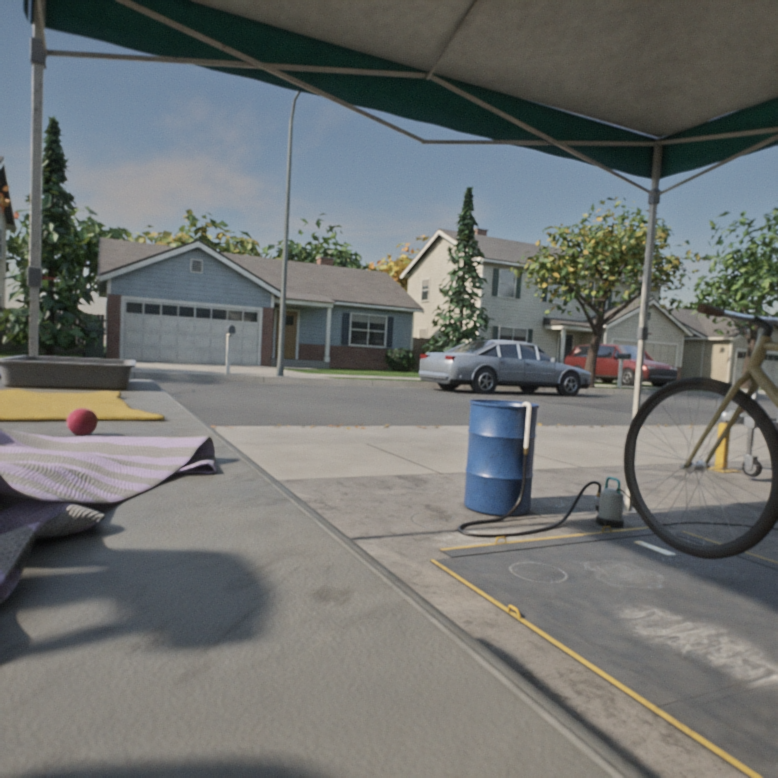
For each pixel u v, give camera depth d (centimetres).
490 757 13.4
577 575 237.4
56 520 25.7
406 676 16.6
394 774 12.7
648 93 297.8
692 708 148.3
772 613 210.4
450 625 20.0
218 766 12.6
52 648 17.0
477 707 15.3
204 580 22.5
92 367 101.5
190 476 39.9
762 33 245.9
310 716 14.5
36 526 21.3
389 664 17.2
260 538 27.8
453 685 16.3
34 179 207.6
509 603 205.5
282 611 20.2
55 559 23.8
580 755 13.6
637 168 335.3
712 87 284.7
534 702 15.5
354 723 14.3
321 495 346.1
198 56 231.7
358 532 278.9
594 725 139.5
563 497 376.3
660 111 312.7
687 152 322.6
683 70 281.7
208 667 16.5
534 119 301.6
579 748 13.9
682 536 300.8
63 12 211.7
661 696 152.4
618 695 152.8
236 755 13.0
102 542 26.1
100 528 28.0
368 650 17.9
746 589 232.4
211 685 15.6
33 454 37.7
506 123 295.1
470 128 286.7
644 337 340.4
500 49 260.1
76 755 12.7
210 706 14.7
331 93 255.6
